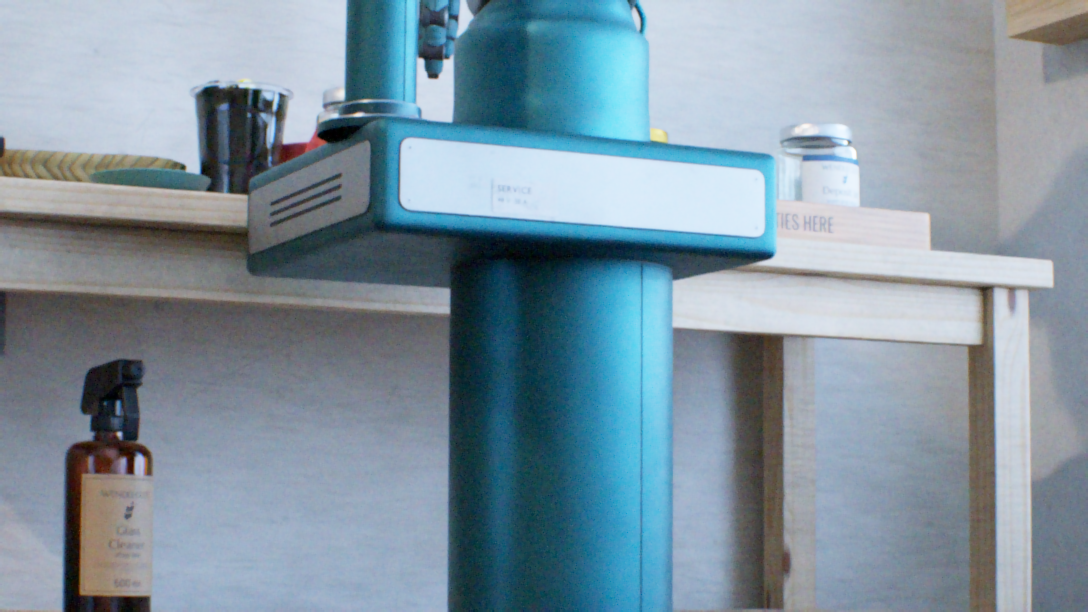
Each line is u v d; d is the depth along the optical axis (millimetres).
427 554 2391
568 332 1639
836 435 2643
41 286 1784
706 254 1637
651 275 1676
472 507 1653
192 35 2327
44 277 1786
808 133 2219
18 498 2196
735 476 2574
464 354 1676
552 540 1621
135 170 1856
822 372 2643
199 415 2291
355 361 2376
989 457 2192
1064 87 2683
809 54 2679
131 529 1833
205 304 2306
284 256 1689
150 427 2266
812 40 2683
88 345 2245
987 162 2786
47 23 2256
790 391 2539
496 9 1718
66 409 2228
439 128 1546
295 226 1663
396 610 2369
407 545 2382
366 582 2357
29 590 2191
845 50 2704
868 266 2116
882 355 2684
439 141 1543
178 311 2292
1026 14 2623
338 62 2400
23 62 2241
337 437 2358
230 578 2289
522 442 1634
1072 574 2619
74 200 1773
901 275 2133
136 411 1838
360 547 2357
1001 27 2799
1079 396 2628
